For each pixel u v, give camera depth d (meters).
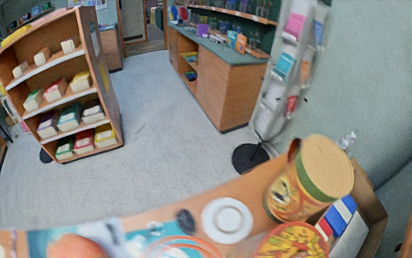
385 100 0.460
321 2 0.458
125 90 2.356
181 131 1.789
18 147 1.320
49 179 1.148
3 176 0.910
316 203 0.206
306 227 0.177
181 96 2.270
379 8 0.275
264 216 0.366
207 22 2.016
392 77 0.377
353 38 0.542
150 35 5.060
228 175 1.423
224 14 1.608
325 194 0.184
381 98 0.485
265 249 0.162
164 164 1.474
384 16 0.272
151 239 0.313
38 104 0.830
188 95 2.295
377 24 0.344
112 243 0.273
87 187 1.197
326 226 0.297
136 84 2.489
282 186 0.284
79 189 1.163
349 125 0.749
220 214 0.360
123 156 1.498
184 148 1.624
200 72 1.703
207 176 1.409
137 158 1.497
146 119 1.900
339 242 0.249
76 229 0.283
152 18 6.933
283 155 0.516
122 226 0.326
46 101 0.888
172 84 2.503
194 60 2.069
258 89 1.495
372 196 0.277
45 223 0.805
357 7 0.411
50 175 1.184
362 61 0.545
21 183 0.981
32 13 1.386
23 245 0.162
